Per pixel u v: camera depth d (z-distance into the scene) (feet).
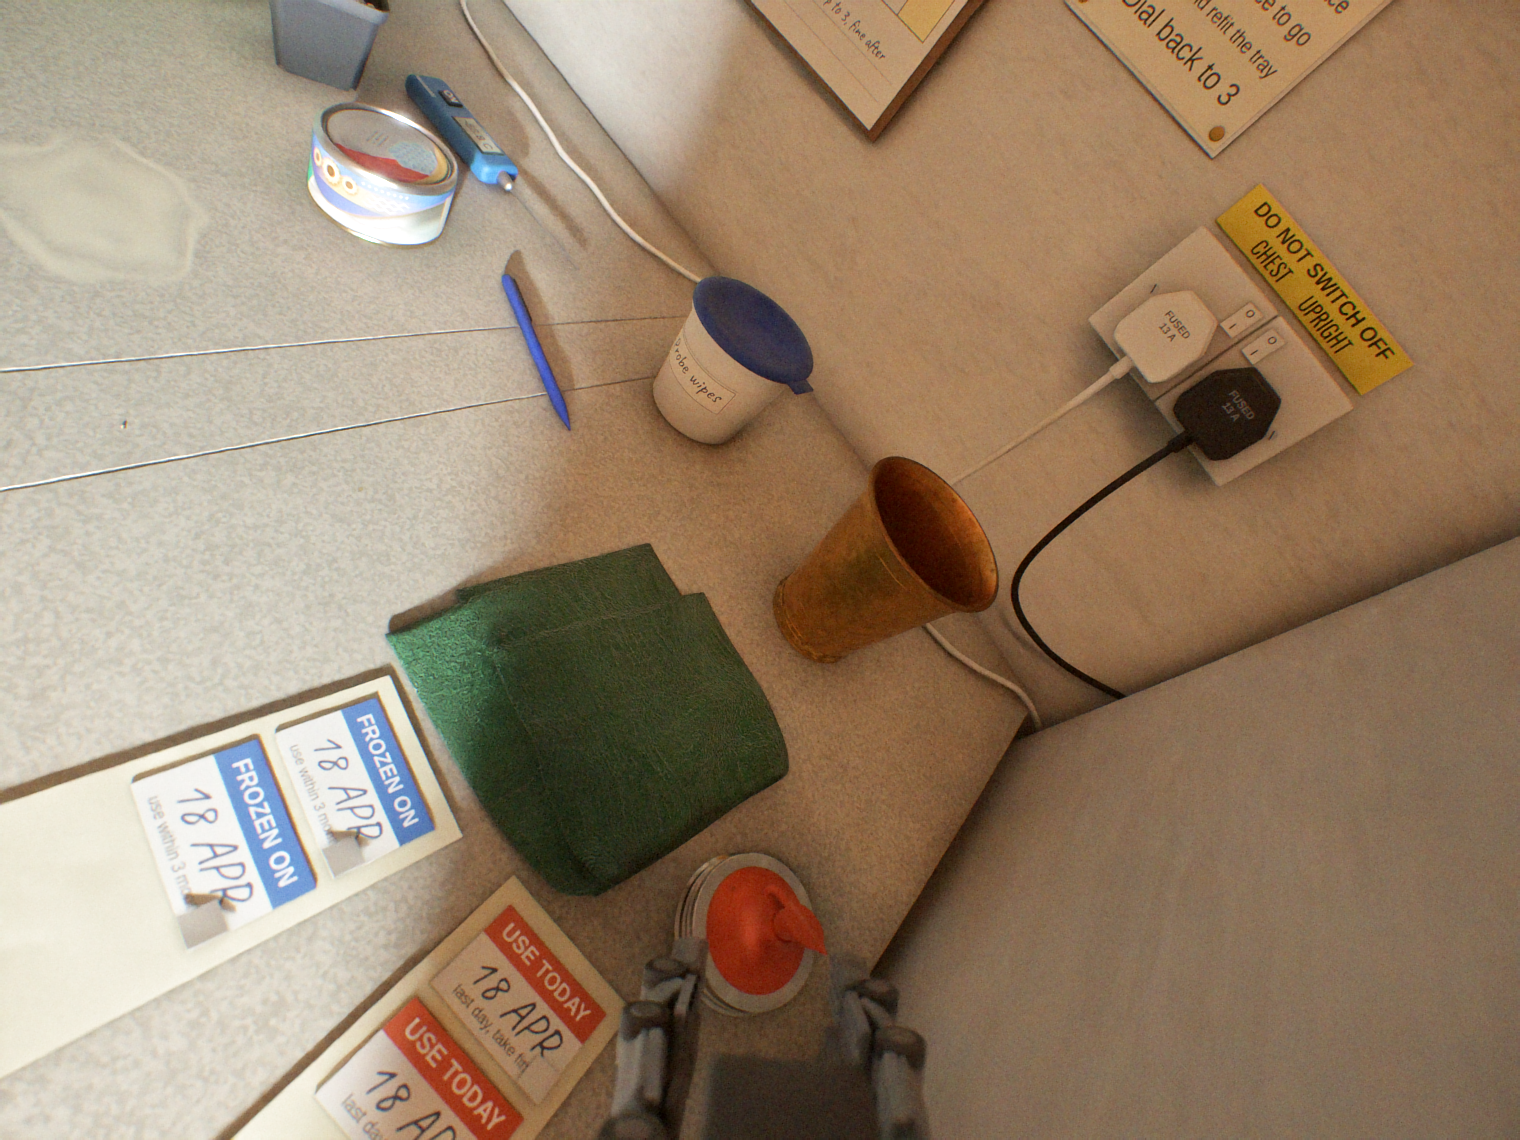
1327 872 0.724
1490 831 0.625
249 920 0.663
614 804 0.972
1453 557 1.192
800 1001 0.997
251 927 0.663
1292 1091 0.537
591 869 0.860
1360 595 1.310
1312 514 1.321
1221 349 1.240
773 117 1.773
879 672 1.520
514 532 1.137
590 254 1.702
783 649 1.377
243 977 0.641
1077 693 1.795
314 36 1.326
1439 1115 0.450
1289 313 1.235
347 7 1.291
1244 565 1.436
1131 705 1.517
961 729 1.593
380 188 1.182
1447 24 0.966
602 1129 0.405
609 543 1.250
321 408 1.030
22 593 0.684
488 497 1.140
